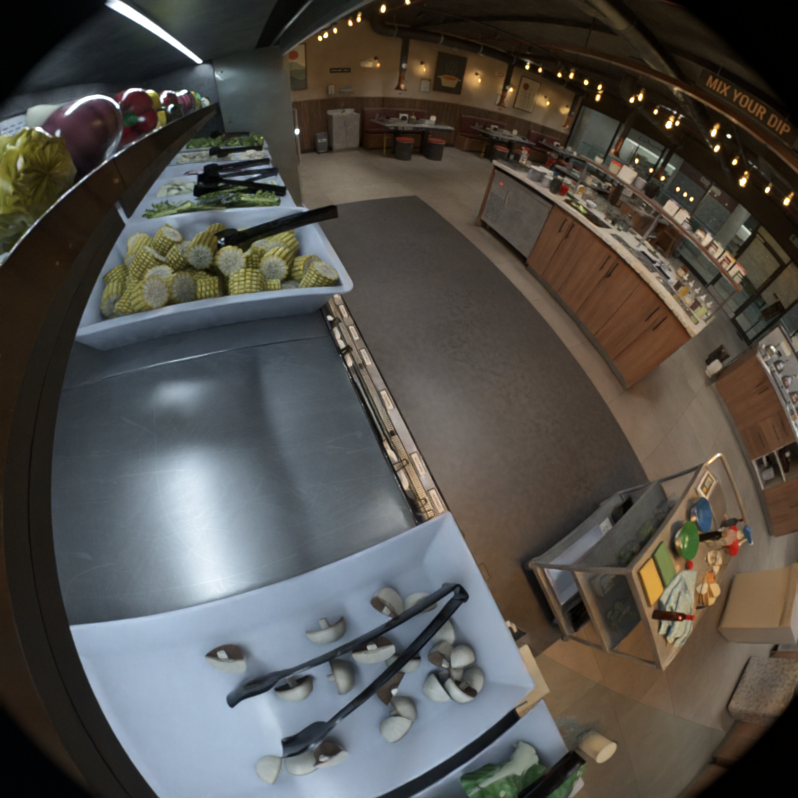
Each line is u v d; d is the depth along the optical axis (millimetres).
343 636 216
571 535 1286
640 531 971
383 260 2456
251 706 145
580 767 104
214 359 333
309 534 268
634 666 994
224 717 127
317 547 263
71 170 65
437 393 1852
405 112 4008
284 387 349
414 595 253
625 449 1773
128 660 119
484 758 151
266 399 331
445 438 1715
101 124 75
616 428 1850
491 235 2901
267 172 638
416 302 2220
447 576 271
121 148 165
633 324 1712
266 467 289
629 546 967
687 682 781
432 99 3857
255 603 189
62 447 191
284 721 146
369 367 1294
